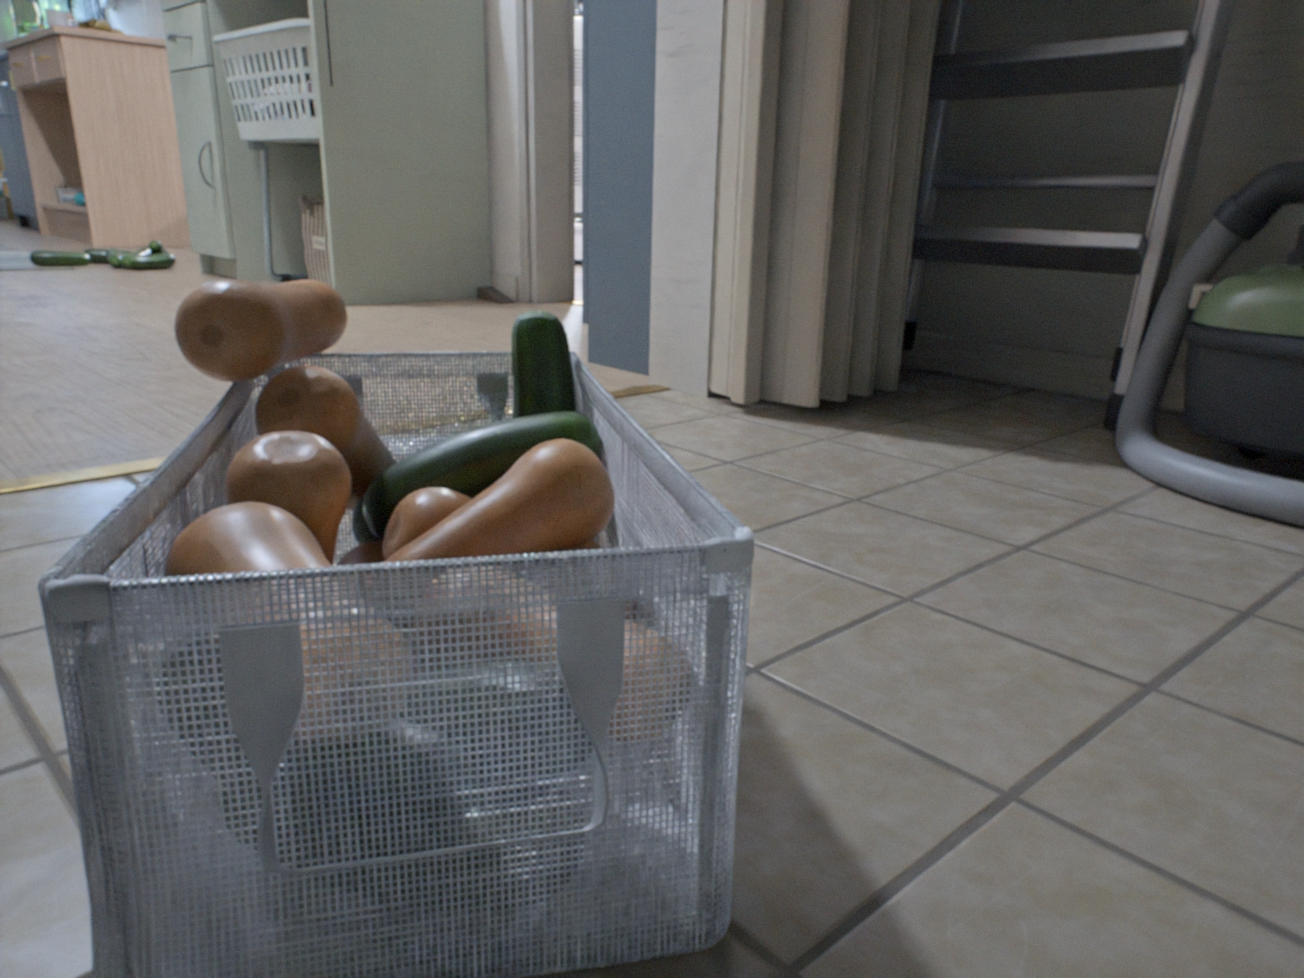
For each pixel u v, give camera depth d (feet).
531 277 7.806
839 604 2.222
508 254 7.987
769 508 2.887
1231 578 2.446
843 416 4.119
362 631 1.045
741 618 1.072
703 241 4.251
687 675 1.309
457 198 7.750
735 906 1.277
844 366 4.144
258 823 0.997
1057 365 4.726
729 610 1.060
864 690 1.839
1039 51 3.979
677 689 1.069
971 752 1.645
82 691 0.916
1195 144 3.710
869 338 4.243
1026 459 3.510
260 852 0.896
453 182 7.695
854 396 4.537
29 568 2.311
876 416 4.135
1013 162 4.748
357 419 1.873
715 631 1.064
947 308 5.144
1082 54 3.854
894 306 4.338
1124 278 4.468
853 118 3.876
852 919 1.261
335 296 2.069
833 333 4.132
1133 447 3.330
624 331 4.973
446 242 7.772
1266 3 3.907
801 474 3.247
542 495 1.594
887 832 1.433
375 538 1.990
